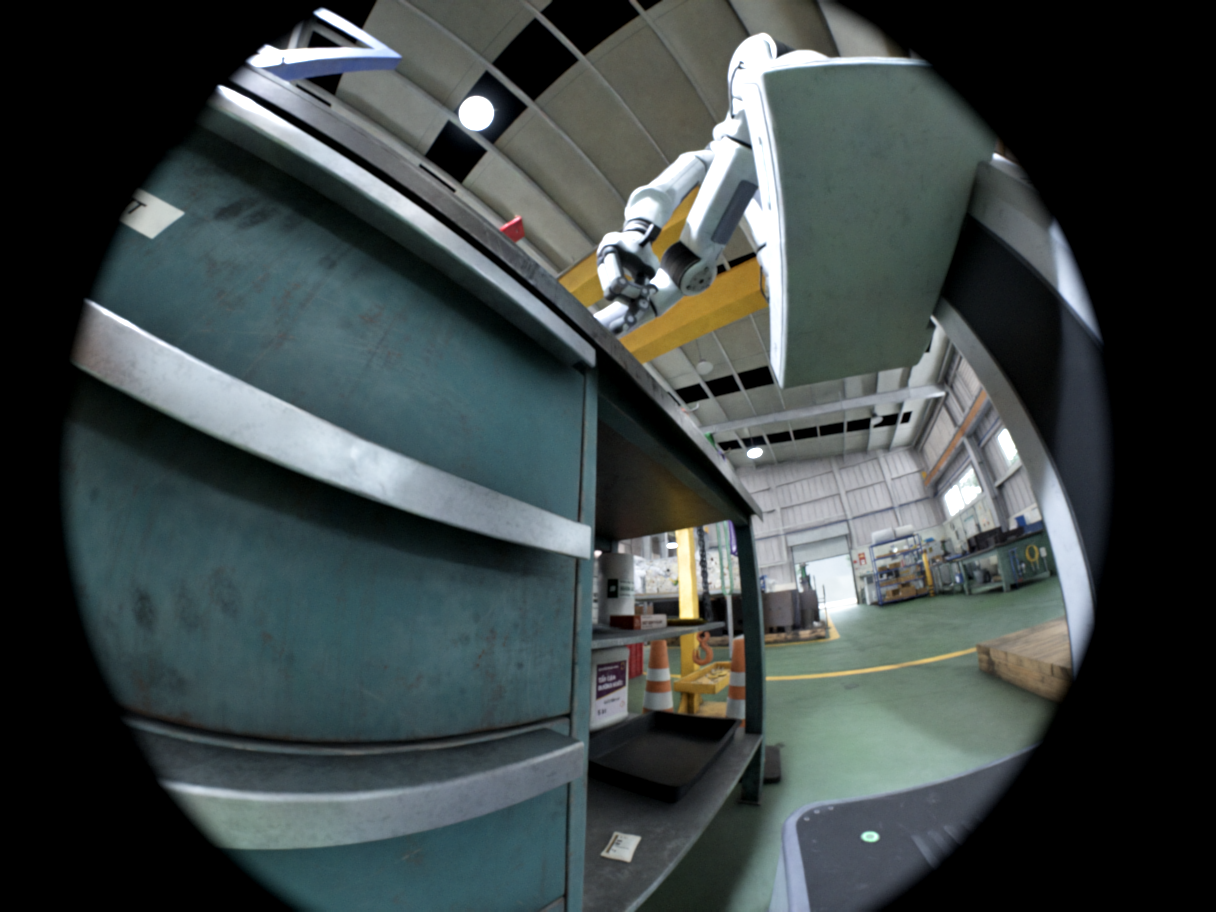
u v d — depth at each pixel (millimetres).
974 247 163
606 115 3212
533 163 4157
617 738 601
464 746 121
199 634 55
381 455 112
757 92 146
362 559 121
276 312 104
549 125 3340
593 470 284
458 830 96
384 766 83
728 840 362
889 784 347
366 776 71
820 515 11877
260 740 59
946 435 6695
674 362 9122
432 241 159
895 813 134
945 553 4398
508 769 107
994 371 201
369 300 149
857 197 200
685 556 1647
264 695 67
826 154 172
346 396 132
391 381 154
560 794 150
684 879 272
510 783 103
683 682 1148
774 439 12158
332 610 103
